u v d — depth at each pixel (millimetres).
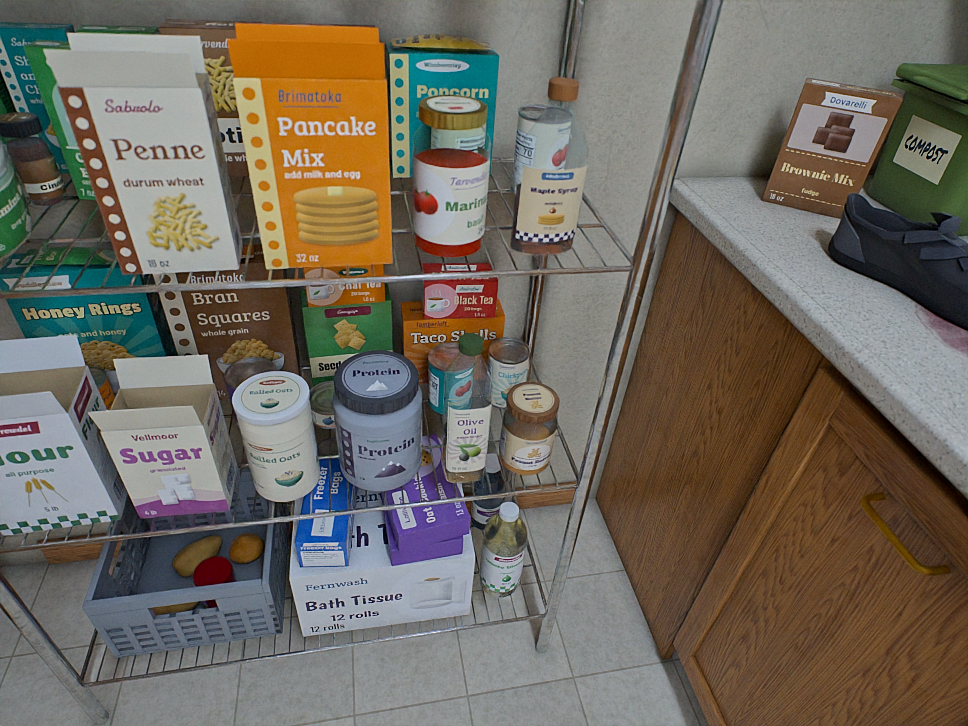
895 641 709
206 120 577
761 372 934
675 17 933
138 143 577
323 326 1047
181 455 831
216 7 815
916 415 636
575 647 1347
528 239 728
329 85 577
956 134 912
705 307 1074
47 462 797
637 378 1363
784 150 986
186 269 665
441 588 1164
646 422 1334
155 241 639
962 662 628
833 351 742
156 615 1089
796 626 877
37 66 685
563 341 1301
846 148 946
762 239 926
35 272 891
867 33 1005
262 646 1305
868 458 719
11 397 715
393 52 800
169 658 1273
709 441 1091
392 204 1035
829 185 984
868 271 847
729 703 1064
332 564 1076
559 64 944
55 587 1378
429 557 1100
